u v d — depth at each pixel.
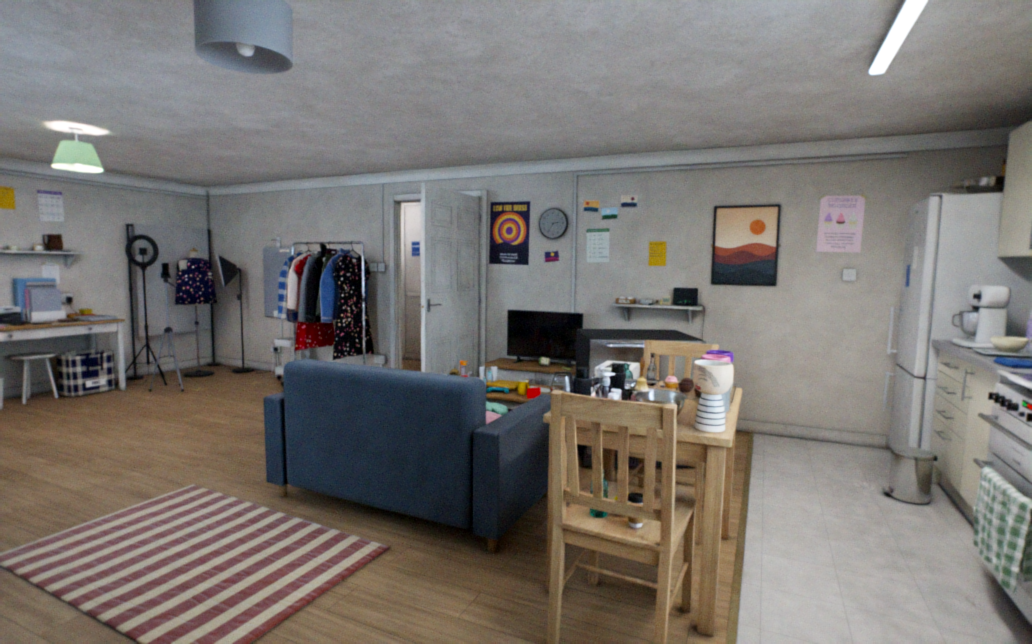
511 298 5.366
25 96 3.221
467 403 2.518
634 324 4.878
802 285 4.289
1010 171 3.134
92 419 4.618
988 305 2.969
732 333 4.537
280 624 2.026
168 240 6.492
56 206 5.570
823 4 1.987
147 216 6.406
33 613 2.066
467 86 2.981
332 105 3.357
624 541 1.798
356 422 2.796
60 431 4.278
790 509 3.064
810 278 4.261
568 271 5.098
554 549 1.916
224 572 2.352
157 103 3.330
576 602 2.194
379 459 2.752
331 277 5.489
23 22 2.223
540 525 2.858
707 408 1.971
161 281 6.441
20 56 2.593
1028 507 1.889
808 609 2.154
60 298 5.419
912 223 3.745
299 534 2.698
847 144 4.053
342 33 2.299
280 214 6.573
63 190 5.620
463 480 2.553
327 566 2.416
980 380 2.738
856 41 2.304
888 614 2.126
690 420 2.123
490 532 2.514
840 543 2.681
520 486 2.693
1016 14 2.052
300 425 2.967
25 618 2.037
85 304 5.857
